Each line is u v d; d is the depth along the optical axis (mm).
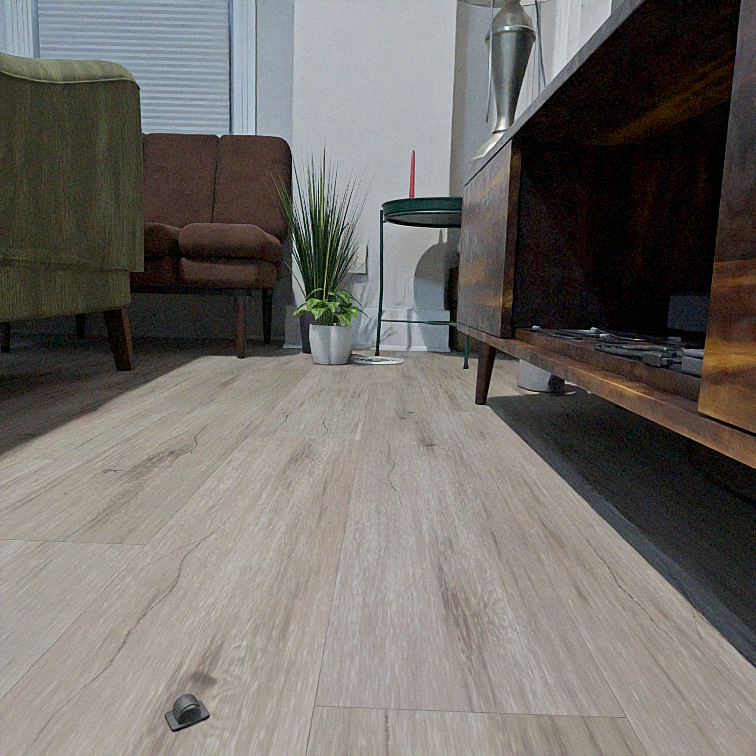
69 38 2517
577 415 1205
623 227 890
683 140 834
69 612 440
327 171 2292
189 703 333
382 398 1332
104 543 558
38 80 1013
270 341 2599
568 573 524
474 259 1117
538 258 895
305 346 2166
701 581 516
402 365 1912
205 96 2557
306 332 2148
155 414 1108
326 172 2293
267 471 788
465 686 371
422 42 2228
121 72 1465
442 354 2269
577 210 886
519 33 1121
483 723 339
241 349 1966
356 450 902
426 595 480
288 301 2681
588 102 681
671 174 880
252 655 396
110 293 1411
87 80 1228
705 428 348
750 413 308
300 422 1076
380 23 2216
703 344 692
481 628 435
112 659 387
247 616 442
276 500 683
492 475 798
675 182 882
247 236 1831
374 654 401
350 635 422
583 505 694
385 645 411
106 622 429
